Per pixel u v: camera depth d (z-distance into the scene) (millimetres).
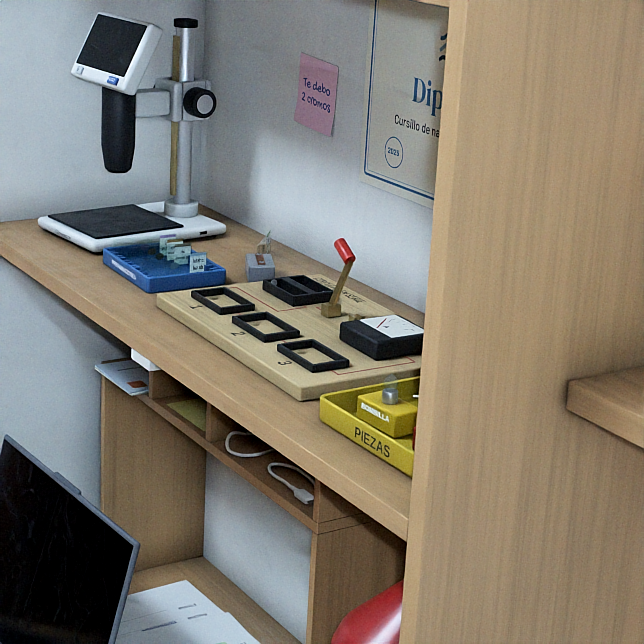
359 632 1215
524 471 1072
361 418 1208
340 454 1152
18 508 1717
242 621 1846
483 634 1100
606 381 1066
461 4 927
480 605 1089
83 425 1891
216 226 1725
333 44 1582
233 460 1578
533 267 1018
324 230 1644
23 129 1730
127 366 1817
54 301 1817
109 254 1588
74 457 1898
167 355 1346
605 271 1057
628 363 1098
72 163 1776
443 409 1012
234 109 1780
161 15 1782
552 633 1142
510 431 1053
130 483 1908
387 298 1543
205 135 1850
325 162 1625
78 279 1548
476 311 1002
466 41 931
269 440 1205
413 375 1308
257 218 1766
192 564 1981
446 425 1018
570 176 1012
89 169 1790
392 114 1505
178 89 1689
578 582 1141
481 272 994
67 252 1641
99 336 1865
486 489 1057
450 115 950
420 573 1047
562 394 1070
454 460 1032
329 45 1589
